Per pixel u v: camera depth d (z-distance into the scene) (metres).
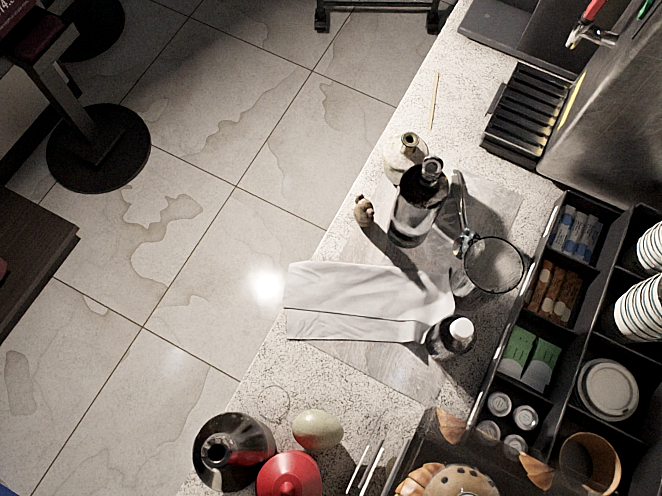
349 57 2.185
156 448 1.629
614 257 0.829
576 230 0.915
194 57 2.176
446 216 0.940
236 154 2.012
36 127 1.965
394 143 0.898
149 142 2.002
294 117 2.075
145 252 1.863
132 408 1.671
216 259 1.856
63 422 1.654
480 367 0.845
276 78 2.143
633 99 0.717
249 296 1.809
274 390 0.828
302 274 0.895
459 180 0.960
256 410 0.817
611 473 0.745
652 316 0.710
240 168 1.990
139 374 1.710
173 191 1.951
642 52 0.651
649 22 0.625
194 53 2.184
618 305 0.790
